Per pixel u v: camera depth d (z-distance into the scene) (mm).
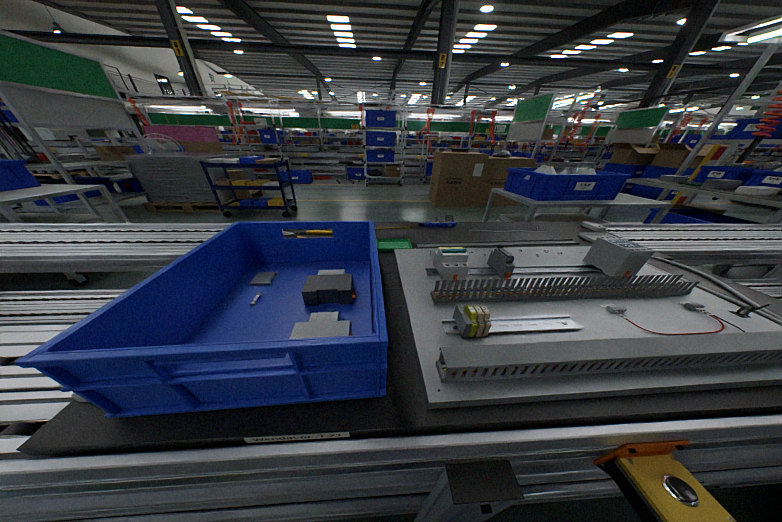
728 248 881
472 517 352
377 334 237
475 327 361
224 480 295
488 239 814
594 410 296
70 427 266
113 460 251
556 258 647
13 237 813
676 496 280
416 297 471
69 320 944
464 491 287
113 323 268
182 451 260
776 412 328
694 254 871
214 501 366
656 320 424
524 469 394
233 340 371
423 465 308
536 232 889
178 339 357
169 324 342
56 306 1024
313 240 581
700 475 528
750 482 563
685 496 277
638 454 322
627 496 310
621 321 420
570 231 908
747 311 442
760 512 664
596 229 908
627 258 522
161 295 331
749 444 345
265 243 574
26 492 276
